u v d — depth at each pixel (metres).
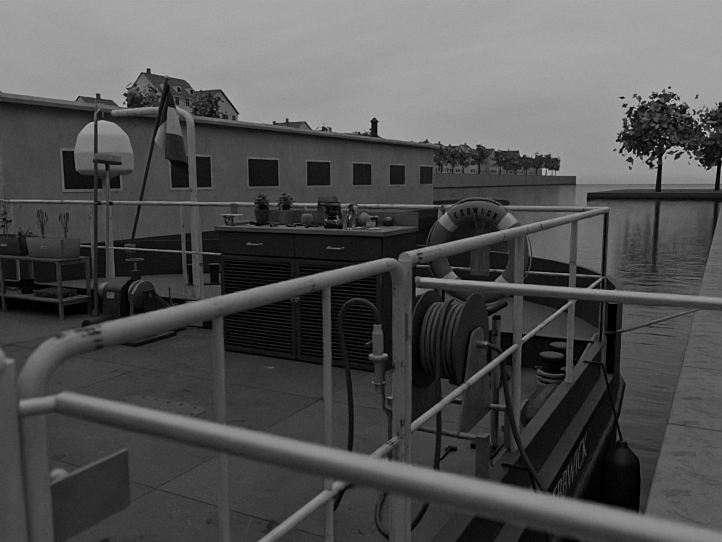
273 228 4.169
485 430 3.042
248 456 0.512
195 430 0.537
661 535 0.375
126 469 0.783
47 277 7.640
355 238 3.916
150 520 2.248
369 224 4.020
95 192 5.602
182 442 0.545
